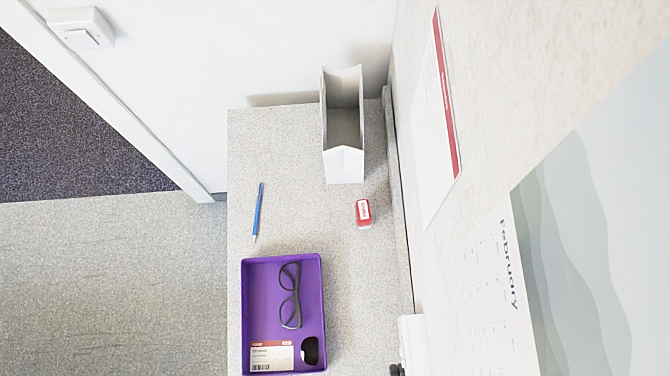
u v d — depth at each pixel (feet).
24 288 6.525
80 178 6.953
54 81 7.391
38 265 6.610
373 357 3.431
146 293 6.492
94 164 7.010
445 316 2.269
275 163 3.844
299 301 3.425
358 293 3.556
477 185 1.563
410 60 2.762
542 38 0.997
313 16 3.225
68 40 3.093
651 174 0.659
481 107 1.457
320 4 3.117
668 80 0.612
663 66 0.620
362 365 3.417
